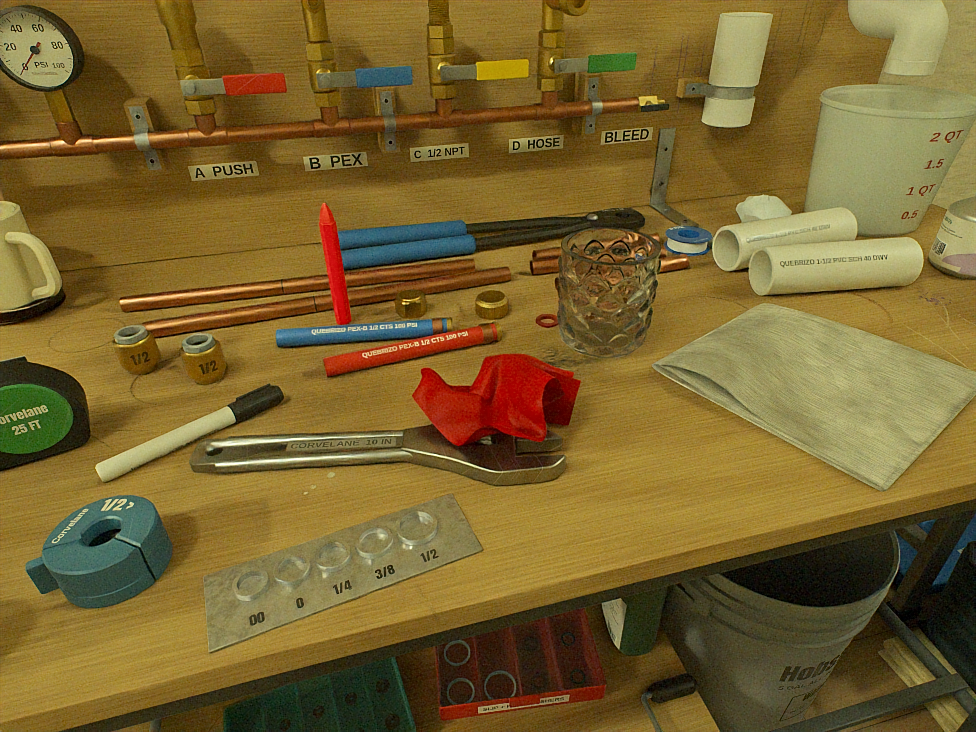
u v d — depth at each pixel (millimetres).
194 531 378
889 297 613
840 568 957
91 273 688
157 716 341
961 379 468
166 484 412
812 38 776
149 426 463
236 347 554
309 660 322
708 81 741
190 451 439
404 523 378
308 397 490
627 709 817
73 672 306
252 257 719
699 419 460
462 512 385
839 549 956
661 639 898
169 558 359
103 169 649
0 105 598
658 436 444
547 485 405
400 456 419
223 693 345
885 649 1074
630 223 749
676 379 497
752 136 827
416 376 512
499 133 736
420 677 856
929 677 1002
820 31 774
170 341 565
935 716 993
